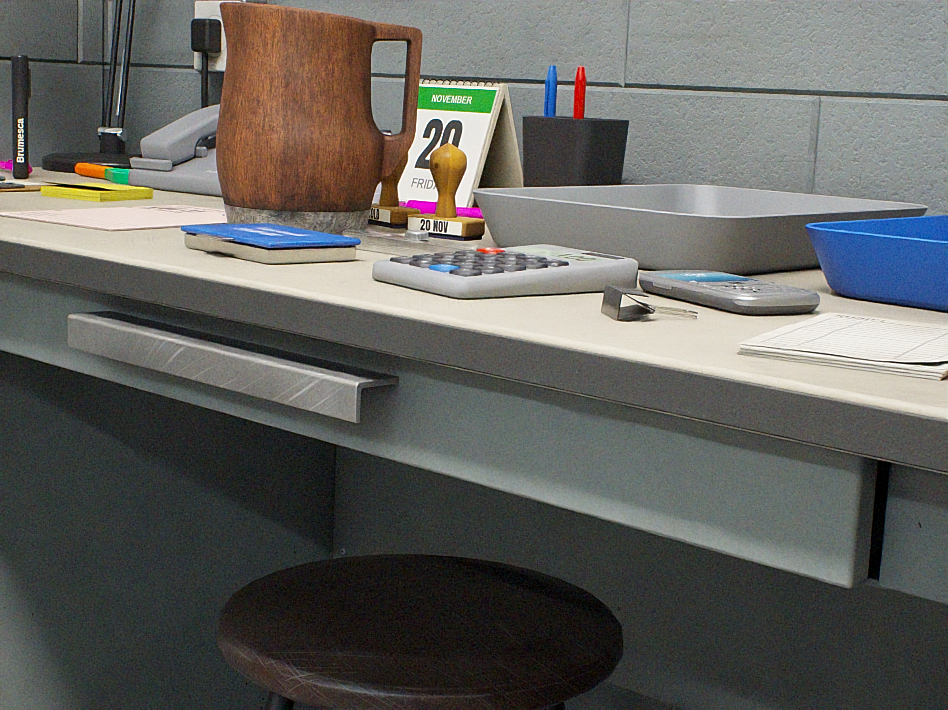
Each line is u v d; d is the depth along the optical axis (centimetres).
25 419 148.7
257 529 172.0
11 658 151.6
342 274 101.1
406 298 91.2
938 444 65.1
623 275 98.6
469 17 165.7
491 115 152.8
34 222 125.6
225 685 172.1
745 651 142.2
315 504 177.9
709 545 77.3
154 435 160.0
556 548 156.9
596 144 141.8
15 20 202.0
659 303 94.1
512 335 81.3
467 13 165.9
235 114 119.2
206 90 188.3
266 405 100.4
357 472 176.6
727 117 144.6
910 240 95.1
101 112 213.2
